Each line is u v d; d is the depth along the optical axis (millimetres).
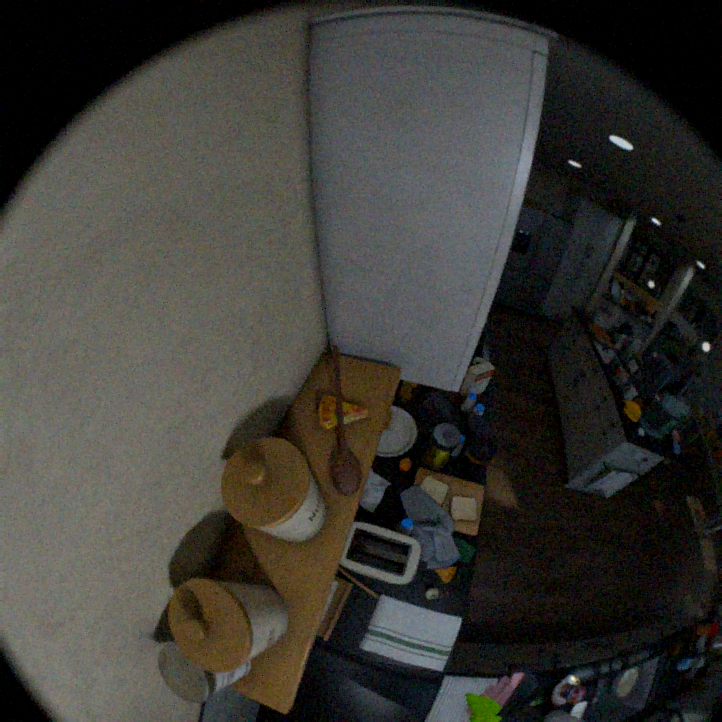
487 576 1596
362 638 703
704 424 1601
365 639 688
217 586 200
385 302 482
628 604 1262
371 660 656
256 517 245
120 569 148
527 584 1537
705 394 2424
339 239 382
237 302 273
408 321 507
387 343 574
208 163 117
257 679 233
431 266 390
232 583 239
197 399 257
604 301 2762
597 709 443
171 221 127
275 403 450
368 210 324
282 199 254
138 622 155
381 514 961
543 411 2447
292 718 483
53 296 51
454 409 1244
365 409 473
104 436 137
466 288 406
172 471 234
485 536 1765
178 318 193
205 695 131
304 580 334
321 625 711
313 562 350
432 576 834
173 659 148
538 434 2283
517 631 1337
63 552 79
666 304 2063
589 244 2182
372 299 483
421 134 190
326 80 106
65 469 94
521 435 2269
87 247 62
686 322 2229
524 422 2355
